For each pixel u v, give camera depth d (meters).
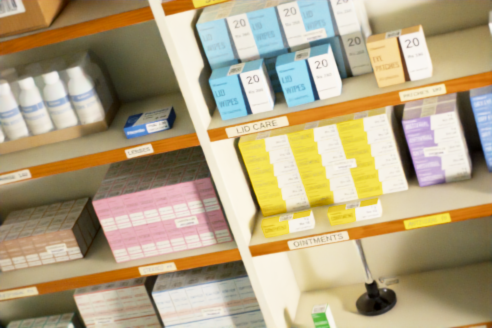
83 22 2.162
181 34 2.193
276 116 2.184
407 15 2.269
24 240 2.487
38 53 2.435
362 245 2.517
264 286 2.374
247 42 2.233
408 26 2.279
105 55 2.412
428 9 2.257
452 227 2.462
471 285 2.430
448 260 2.499
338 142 2.302
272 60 2.241
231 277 2.415
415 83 2.126
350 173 2.328
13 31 2.212
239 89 2.203
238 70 2.203
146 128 2.281
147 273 2.390
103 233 2.548
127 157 2.275
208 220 2.344
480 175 2.288
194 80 2.213
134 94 2.442
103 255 2.467
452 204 2.231
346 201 2.357
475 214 2.209
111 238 2.396
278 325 2.412
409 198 2.295
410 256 2.510
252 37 2.226
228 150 2.321
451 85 2.101
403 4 2.261
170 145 2.248
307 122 2.179
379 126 2.273
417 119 2.253
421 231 2.478
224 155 2.293
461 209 2.209
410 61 2.123
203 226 2.352
